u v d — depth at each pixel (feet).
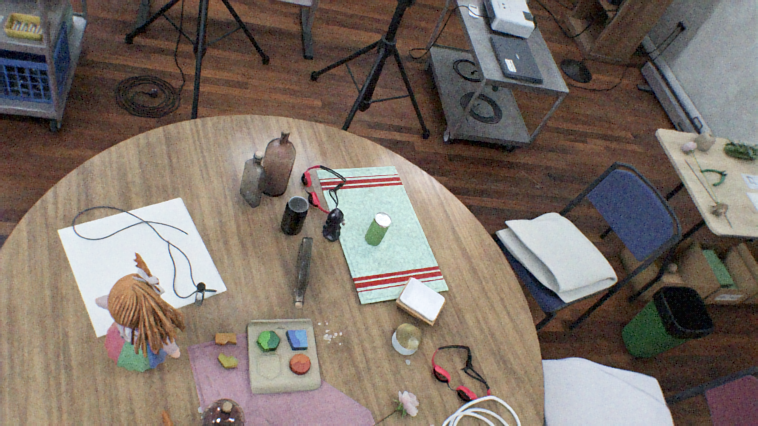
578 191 11.217
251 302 5.054
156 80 9.717
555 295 7.413
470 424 4.956
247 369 4.684
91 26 10.050
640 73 14.933
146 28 10.434
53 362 4.295
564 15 15.675
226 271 5.166
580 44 14.731
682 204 11.969
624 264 10.286
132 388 4.347
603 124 12.934
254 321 4.870
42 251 4.785
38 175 7.958
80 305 4.608
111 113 9.002
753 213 8.190
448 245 6.098
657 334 8.515
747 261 10.471
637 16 13.710
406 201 6.293
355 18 12.602
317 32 11.880
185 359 4.592
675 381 9.044
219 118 6.248
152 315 3.534
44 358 4.293
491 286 5.932
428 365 5.181
